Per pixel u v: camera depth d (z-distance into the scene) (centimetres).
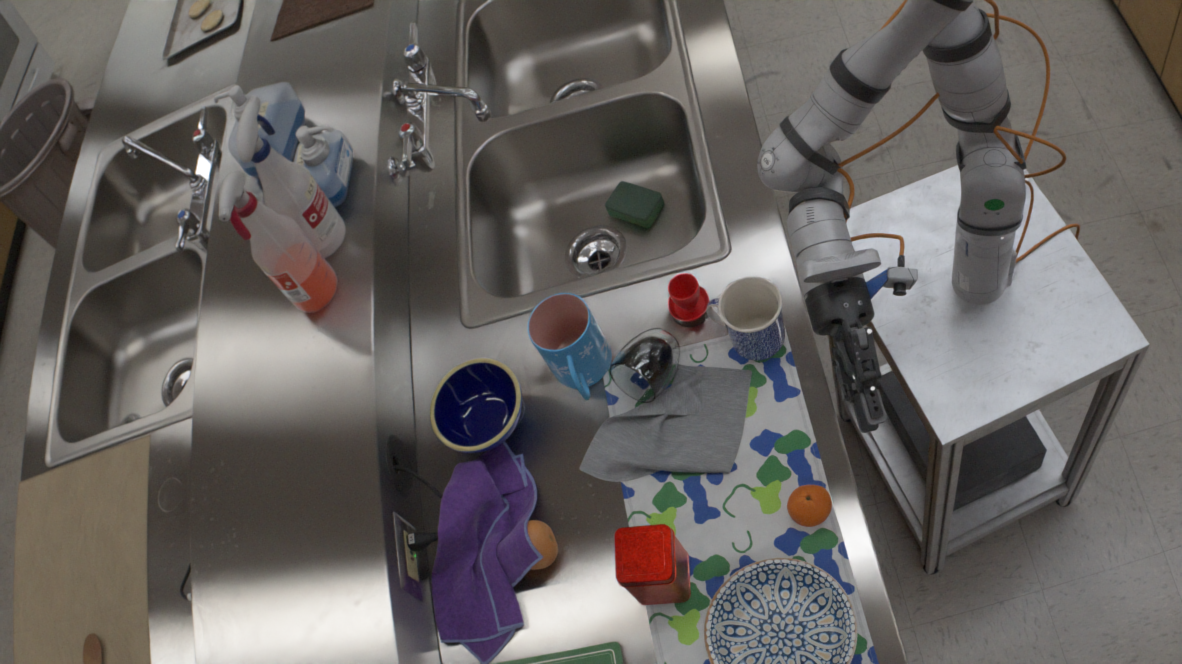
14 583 128.1
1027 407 159.9
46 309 153.7
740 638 129.7
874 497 235.5
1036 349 162.9
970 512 218.4
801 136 116.2
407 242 157.2
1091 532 231.9
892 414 221.9
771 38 298.5
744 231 157.7
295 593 116.5
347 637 114.3
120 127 174.9
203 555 118.1
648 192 180.1
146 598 129.0
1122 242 266.1
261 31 164.1
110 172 171.8
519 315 151.3
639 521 137.2
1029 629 222.2
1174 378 248.9
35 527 133.1
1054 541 231.0
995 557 229.4
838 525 137.2
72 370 150.9
